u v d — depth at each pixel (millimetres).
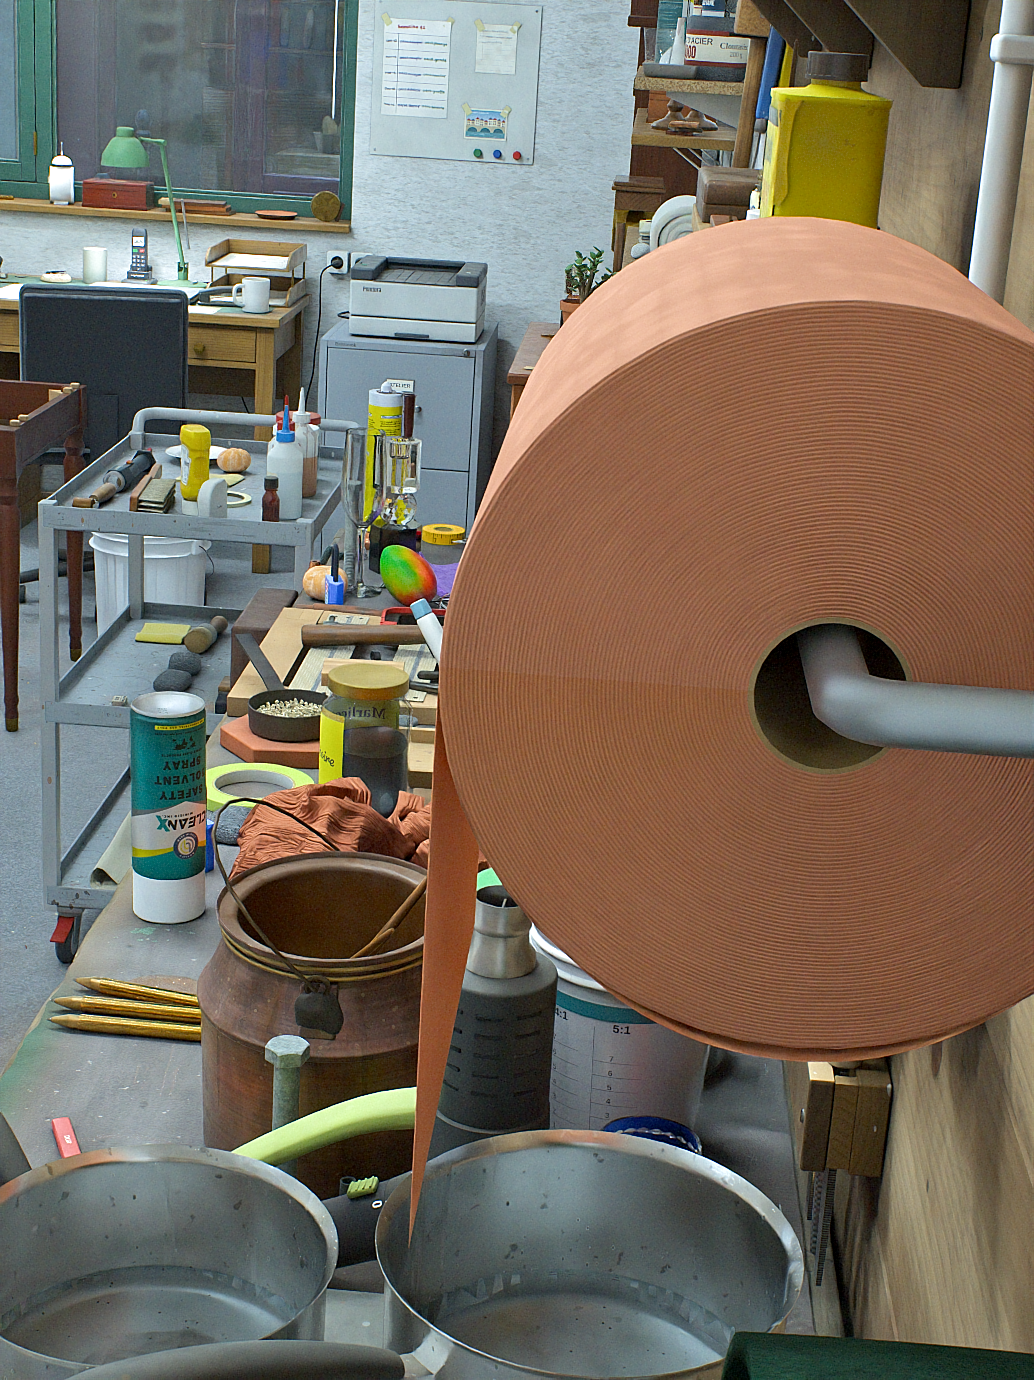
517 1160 1056
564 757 535
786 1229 992
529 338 5561
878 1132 1201
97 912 3836
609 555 518
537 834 542
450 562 2932
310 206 6534
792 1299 939
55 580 3426
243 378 6492
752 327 499
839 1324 1261
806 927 545
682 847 541
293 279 6182
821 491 510
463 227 6401
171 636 3932
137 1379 812
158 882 1725
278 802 1801
